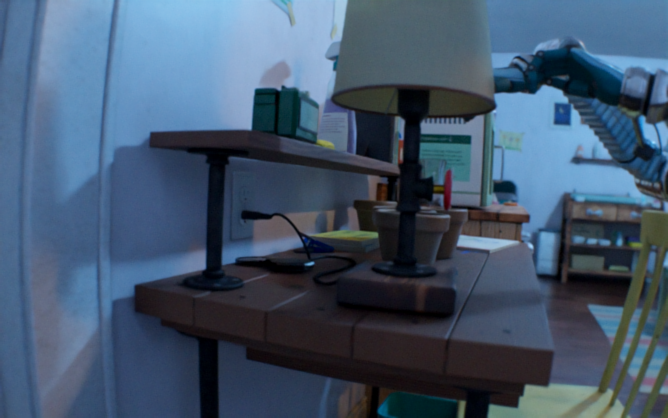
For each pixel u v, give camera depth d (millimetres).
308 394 1150
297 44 964
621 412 831
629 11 3544
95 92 482
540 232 4994
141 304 551
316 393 1200
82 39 455
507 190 5316
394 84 465
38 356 428
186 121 660
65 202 458
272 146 562
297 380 1082
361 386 1583
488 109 563
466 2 475
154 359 623
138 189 581
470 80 472
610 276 4947
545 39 4631
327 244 984
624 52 4635
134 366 585
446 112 633
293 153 615
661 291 2864
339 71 526
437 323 467
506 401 609
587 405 875
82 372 484
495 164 5400
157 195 616
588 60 512
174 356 664
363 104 634
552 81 582
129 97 550
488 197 1514
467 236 1346
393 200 1380
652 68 4668
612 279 4902
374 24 481
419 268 562
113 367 525
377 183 1578
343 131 930
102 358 513
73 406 470
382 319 475
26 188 417
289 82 946
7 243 426
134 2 535
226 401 800
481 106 582
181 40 629
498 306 544
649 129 4723
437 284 496
